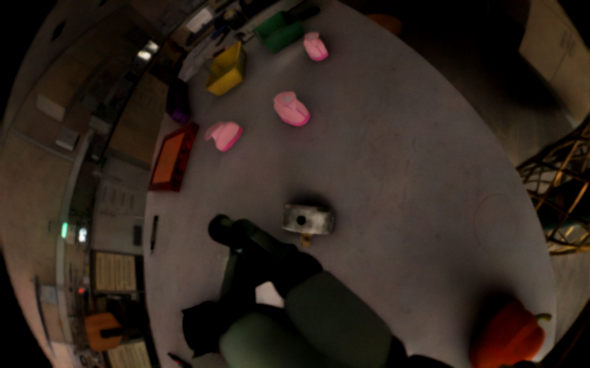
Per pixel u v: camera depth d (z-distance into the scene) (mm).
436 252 177
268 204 291
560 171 143
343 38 347
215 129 335
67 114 1240
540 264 107
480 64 884
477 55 906
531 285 106
